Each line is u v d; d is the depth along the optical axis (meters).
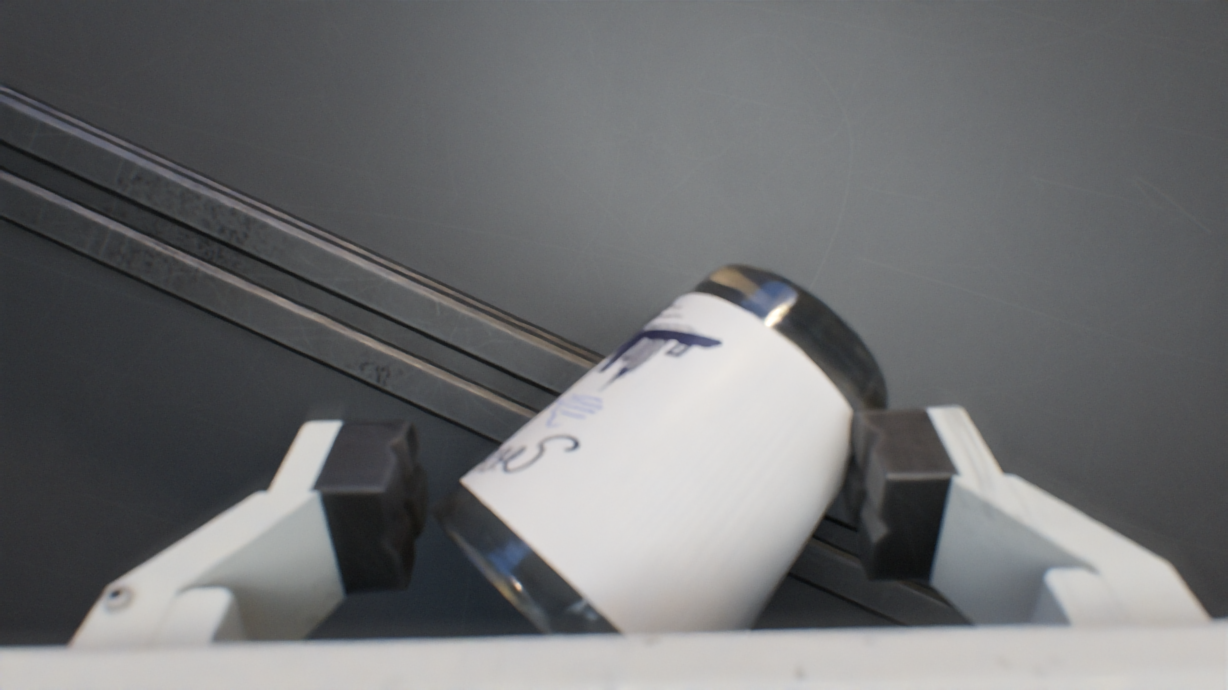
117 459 0.262
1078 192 0.252
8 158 0.231
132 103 0.254
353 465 0.112
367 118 0.254
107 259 0.227
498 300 0.257
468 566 0.263
